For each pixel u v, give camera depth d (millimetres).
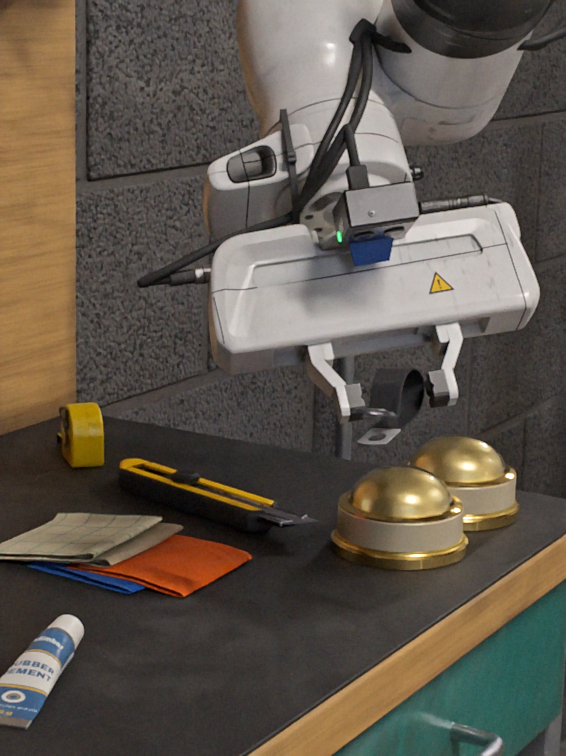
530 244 2637
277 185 1065
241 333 1028
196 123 1804
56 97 1564
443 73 1088
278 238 1046
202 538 1289
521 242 2606
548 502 1399
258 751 949
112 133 1681
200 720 976
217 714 985
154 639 1093
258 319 1033
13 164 1525
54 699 1000
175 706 994
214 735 958
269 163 1061
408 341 1067
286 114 1071
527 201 2604
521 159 2562
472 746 1250
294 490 1415
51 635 1029
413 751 1159
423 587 1198
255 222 1099
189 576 1191
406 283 1051
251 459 1502
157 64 1730
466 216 1074
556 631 1371
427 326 1055
